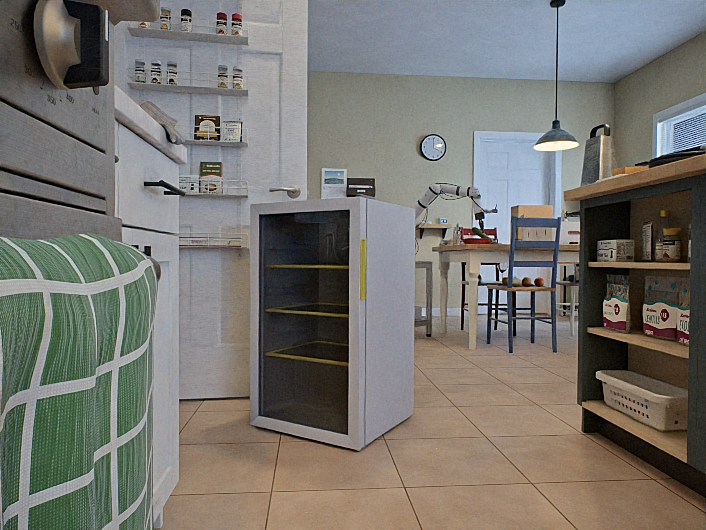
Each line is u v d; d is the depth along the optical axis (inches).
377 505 51.42
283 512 49.88
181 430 73.35
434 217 222.85
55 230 12.87
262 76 89.36
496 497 53.32
